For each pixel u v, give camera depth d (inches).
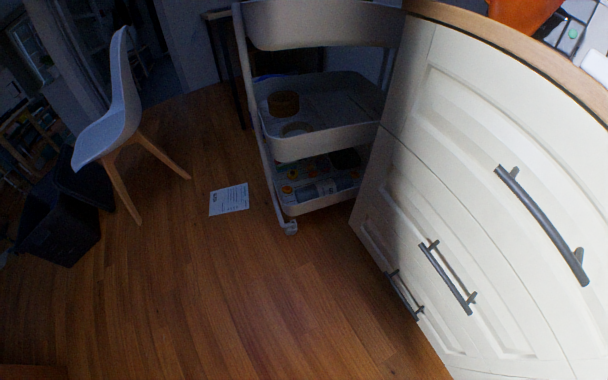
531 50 3.57
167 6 38.55
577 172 3.66
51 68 27.31
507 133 6.29
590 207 3.43
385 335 23.61
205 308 25.20
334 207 36.14
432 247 12.60
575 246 4.10
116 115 26.48
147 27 102.32
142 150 46.44
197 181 39.35
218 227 33.31
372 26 10.31
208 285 27.33
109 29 55.08
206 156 43.82
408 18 7.62
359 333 23.99
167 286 26.44
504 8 5.00
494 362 9.16
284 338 23.57
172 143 47.41
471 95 7.26
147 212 34.47
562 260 4.84
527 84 4.46
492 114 6.67
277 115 23.18
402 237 17.17
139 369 17.65
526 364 6.36
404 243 17.20
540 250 5.87
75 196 23.55
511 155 6.38
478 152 8.11
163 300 24.99
